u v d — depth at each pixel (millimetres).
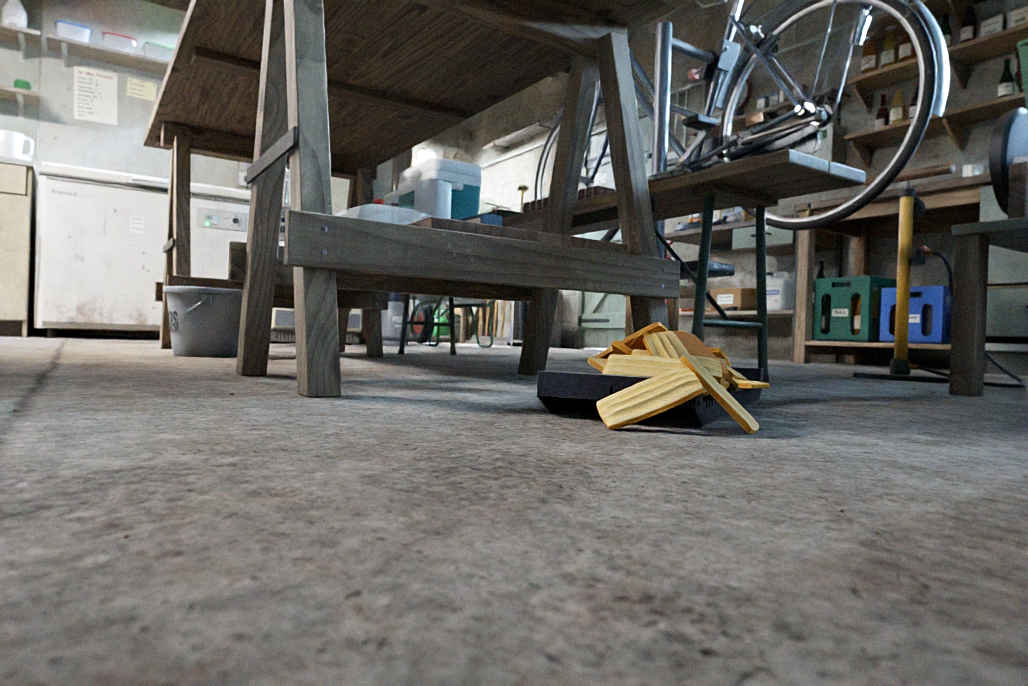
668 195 1536
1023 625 208
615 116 1283
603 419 634
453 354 2829
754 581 238
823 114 1817
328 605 204
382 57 1576
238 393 855
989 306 2831
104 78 3904
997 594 234
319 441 506
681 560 258
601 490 374
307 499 331
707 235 1425
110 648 172
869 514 341
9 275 3207
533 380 1328
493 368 1773
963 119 3420
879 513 344
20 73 3691
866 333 3342
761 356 1542
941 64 1654
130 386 899
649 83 2522
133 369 1239
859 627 202
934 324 3078
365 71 1664
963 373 1317
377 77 1700
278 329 4002
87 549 247
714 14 4936
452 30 1424
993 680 172
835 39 4132
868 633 198
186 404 715
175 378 1062
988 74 3426
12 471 370
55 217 3283
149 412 639
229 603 203
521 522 304
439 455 465
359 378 1210
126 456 423
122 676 159
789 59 4399
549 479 399
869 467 477
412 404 796
